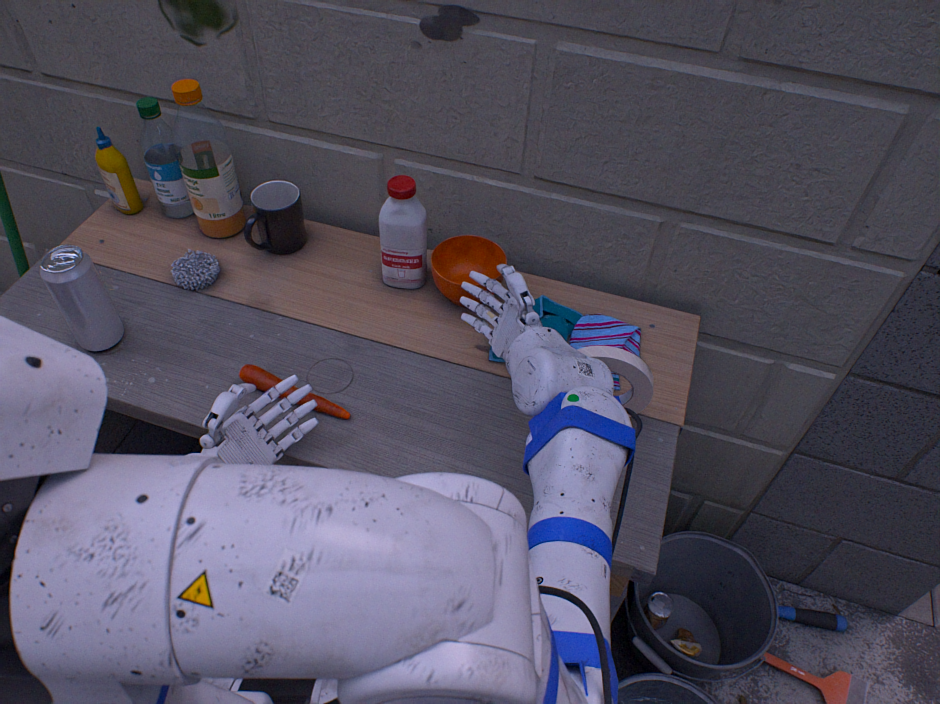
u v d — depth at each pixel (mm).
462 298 1006
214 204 1142
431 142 1069
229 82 1109
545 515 663
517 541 353
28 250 1662
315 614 283
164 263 1158
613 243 1090
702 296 1107
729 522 1518
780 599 1583
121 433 1305
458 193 1120
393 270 1097
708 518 1532
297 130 1141
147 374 1006
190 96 1023
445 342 1055
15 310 1084
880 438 1195
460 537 315
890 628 1542
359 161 1138
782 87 842
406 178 1011
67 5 1105
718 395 1252
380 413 969
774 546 1525
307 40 1011
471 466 916
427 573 297
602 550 636
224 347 1042
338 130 1110
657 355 1046
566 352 824
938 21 739
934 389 1083
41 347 293
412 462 919
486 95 982
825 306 1044
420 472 909
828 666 1489
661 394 998
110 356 1027
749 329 1123
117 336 1029
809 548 1488
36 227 1587
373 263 1166
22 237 1641
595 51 888
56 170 1416
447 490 347
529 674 319
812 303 1048
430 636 297
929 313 992
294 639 285
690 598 1571
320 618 283
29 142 1381
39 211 1538
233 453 823
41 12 1132
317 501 301
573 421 711
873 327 1047
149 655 283
